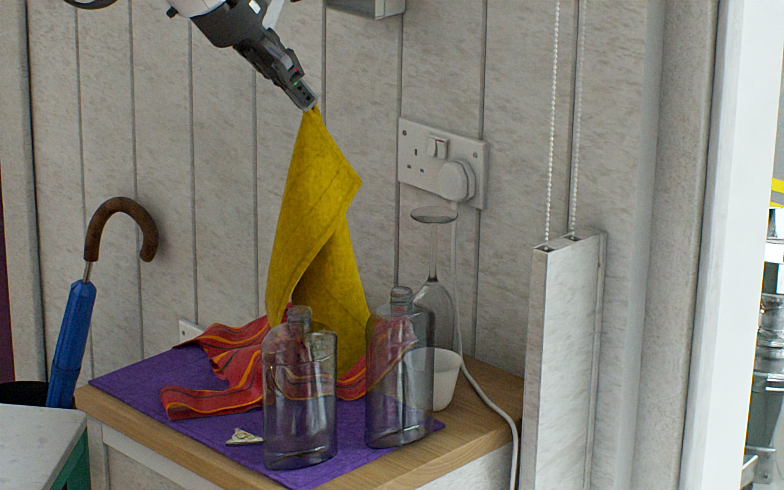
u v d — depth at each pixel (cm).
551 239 216.4
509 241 221.4
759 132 221.9
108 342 291.1
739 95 216.1
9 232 301.0
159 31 260.3
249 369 218.5
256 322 234.9
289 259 200.8
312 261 204.3
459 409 217.0
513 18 211.4
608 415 217.1
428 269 233.0
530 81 212.2
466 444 208.6
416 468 203.0
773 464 303.8
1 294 311.9
